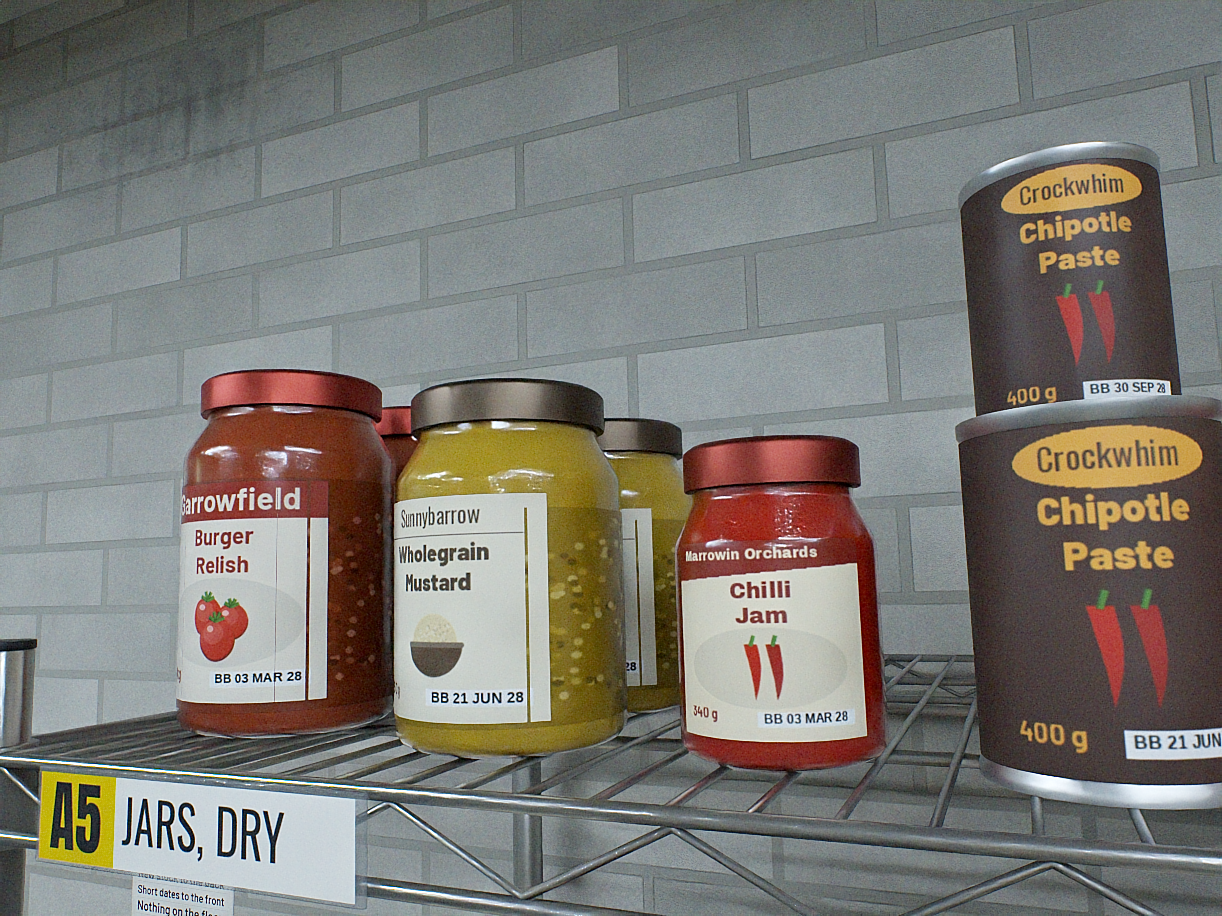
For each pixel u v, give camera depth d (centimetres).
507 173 90.4
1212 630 24.9
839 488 31.5
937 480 71.3
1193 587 24.9
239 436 40.0
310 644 39.1
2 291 120.8
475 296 90.5
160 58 112.7
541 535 33.5
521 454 34.0
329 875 29.5
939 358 72.2
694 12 83.8
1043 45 71.3
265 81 105.0
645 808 26.0
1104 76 69.3
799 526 30.1
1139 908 21.1
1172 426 25.4
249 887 30.8
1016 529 26.8
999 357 35.7
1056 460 26.0
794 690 29.2
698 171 82.1
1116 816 64.3
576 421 35.7
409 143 95.7
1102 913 64.1
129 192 112.6
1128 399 25.4
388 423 50.3
